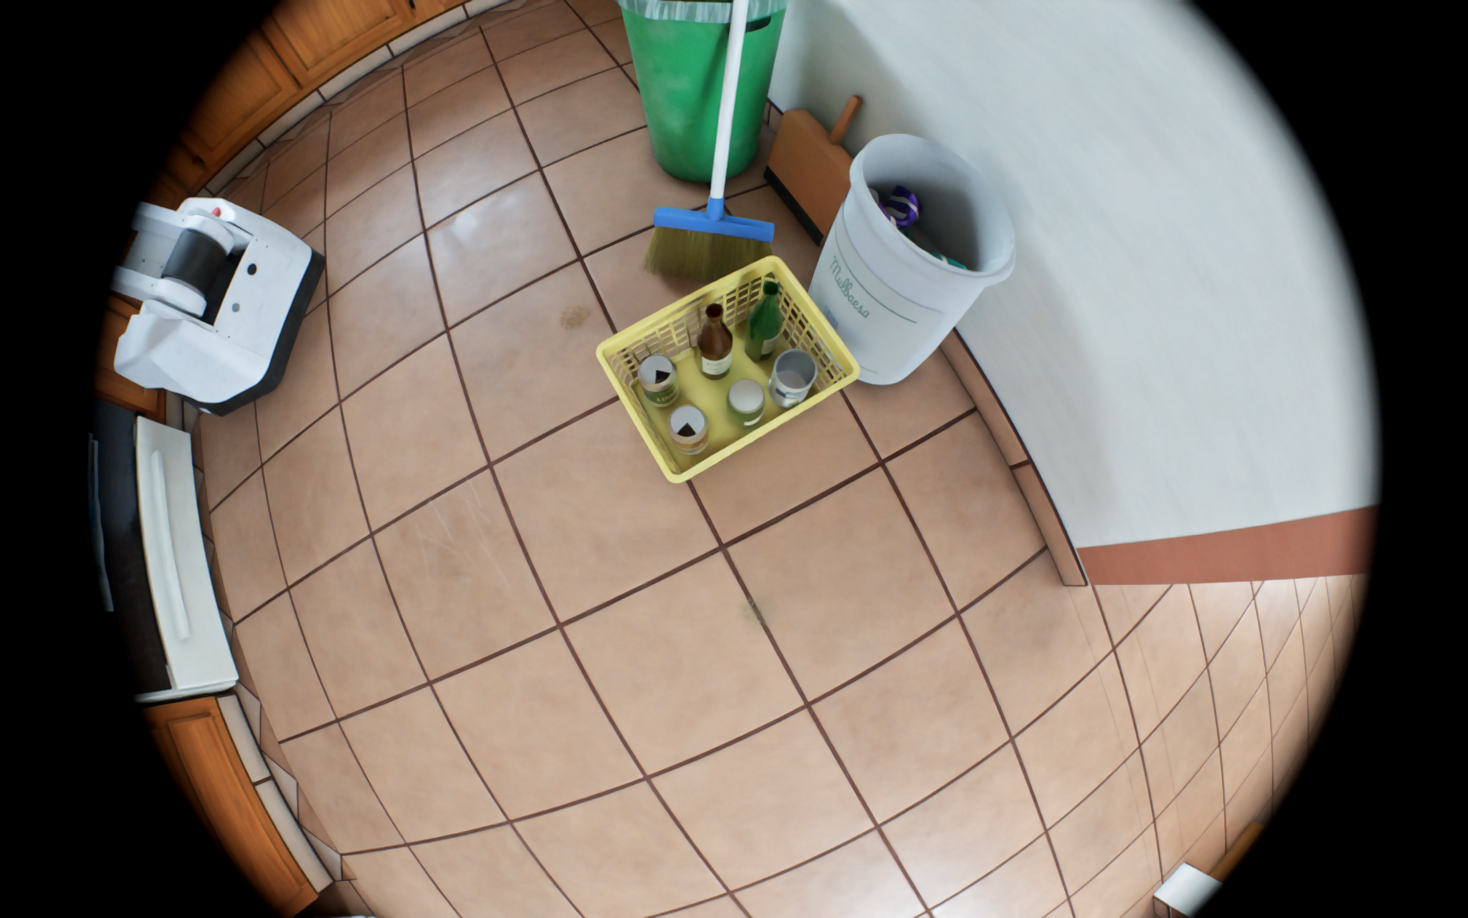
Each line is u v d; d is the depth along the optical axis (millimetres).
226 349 709
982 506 952
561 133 1106
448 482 922
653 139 984
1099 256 519
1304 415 292
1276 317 293
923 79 609
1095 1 276
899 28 567
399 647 849
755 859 794
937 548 932
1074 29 329
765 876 785
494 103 1138
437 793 785
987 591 921
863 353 856
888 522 939
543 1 1279
